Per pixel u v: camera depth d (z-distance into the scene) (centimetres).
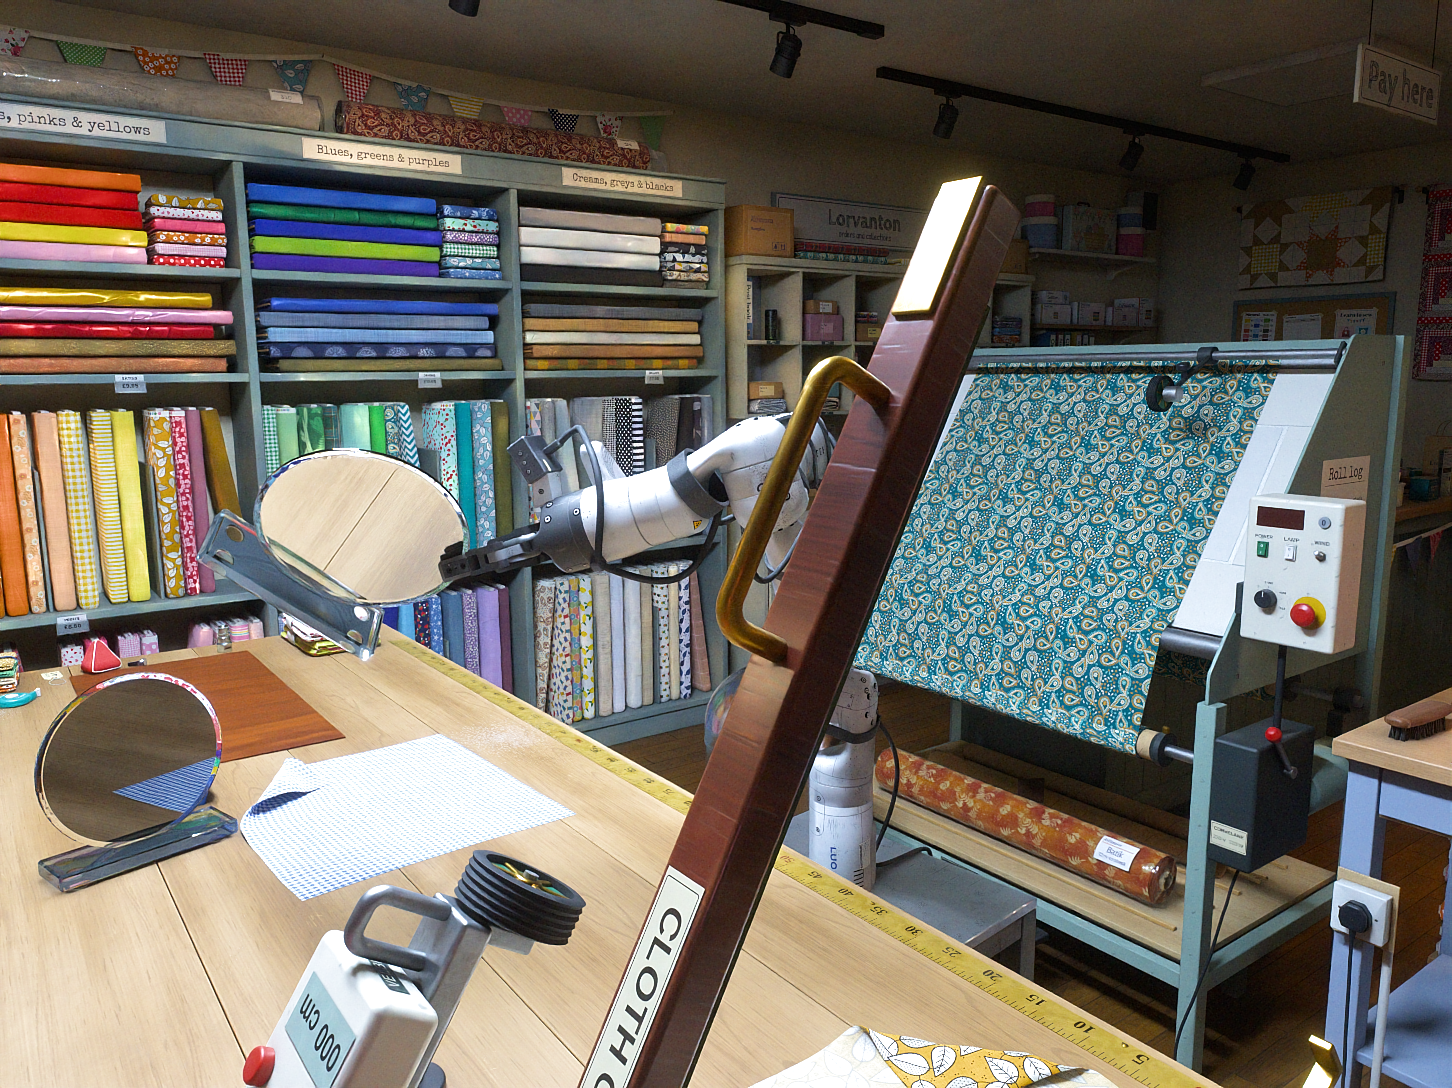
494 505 379.7
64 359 296.6
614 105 416.0
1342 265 551.6
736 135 451.0
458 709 179.2
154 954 104.3
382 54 361.7
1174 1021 237.8
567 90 403.7
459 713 177.1
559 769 151.8
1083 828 250.5
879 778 300.2
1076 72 390.9
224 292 336.8
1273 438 229.8
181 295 310.9
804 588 45.6
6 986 99.0
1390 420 233.0
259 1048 50.2
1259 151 531.3
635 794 142.6
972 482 285.1
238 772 151.7
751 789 43.2
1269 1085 216.4
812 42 352.4
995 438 287.4
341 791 144.4
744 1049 88.9
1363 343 222.0
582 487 404.8
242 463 340.6
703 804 44.9
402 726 170.8
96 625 331.1
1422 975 215.8
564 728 169.1
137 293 304.6
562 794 142.8
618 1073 42.3
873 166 497.9
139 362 307.1
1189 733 335.7
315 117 323.9
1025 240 528.1
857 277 477.6
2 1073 86.7
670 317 411.4
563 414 389.3
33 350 291.7
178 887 117.8
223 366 320.1
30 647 321.5
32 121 281.6
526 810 137.6
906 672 274.0
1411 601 422.5
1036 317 554.4
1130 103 437.7
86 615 303.9
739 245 431.0
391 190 364.2
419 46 353.2
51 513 298.6
